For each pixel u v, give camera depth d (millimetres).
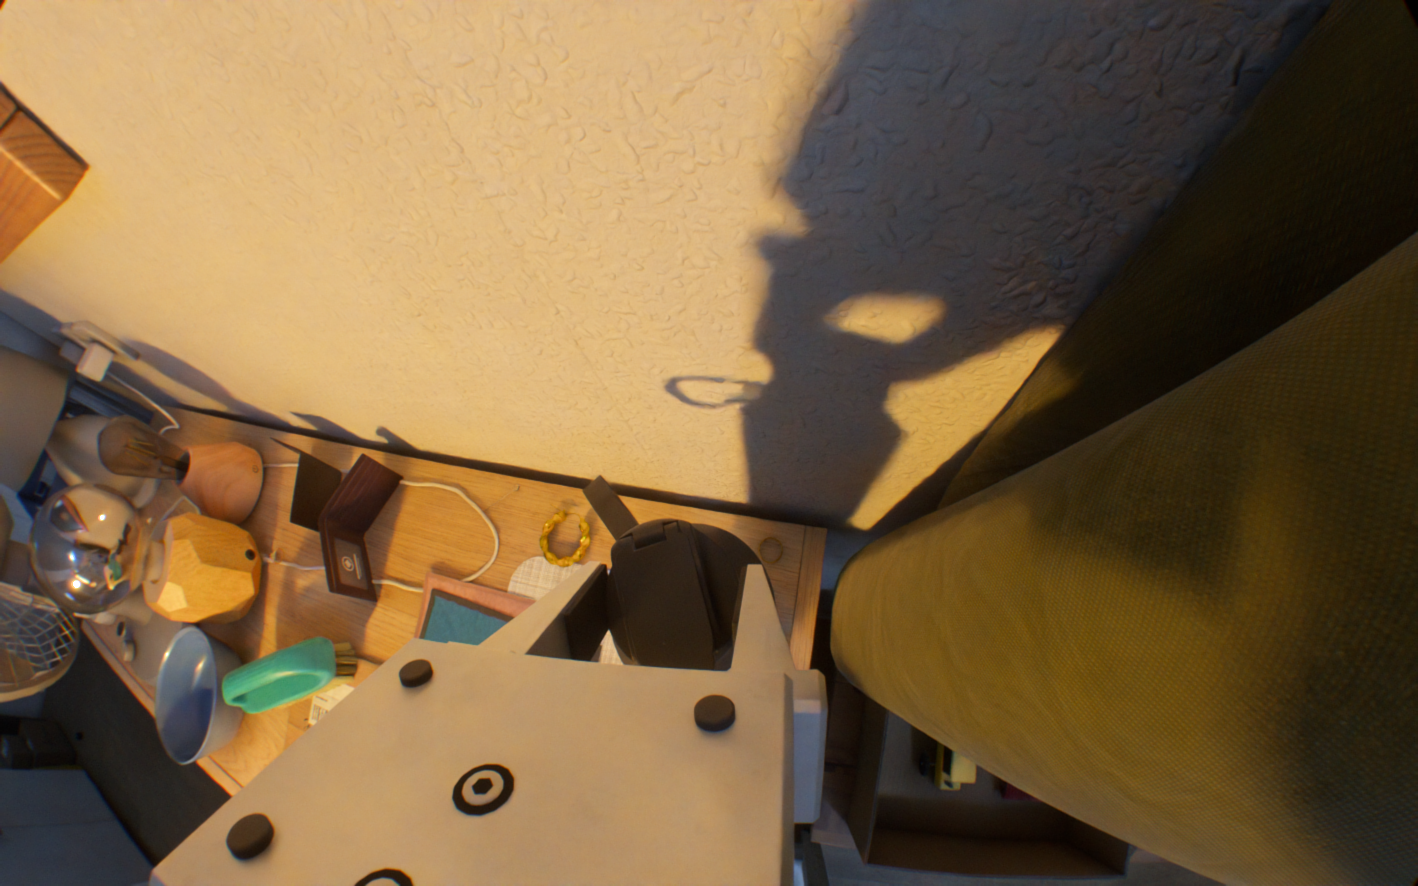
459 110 116
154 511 536
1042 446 159
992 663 128
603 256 167
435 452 484
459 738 60
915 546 202
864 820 517
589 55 99
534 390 286
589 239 160
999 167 102
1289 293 60
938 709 176
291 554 460
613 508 199
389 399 358
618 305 192
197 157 132
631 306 191
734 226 143
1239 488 51
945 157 104
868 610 251
